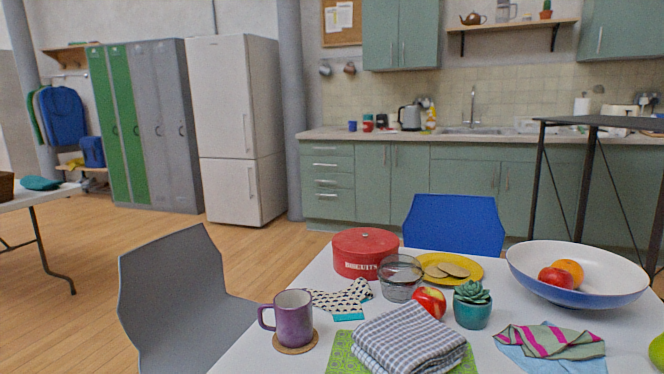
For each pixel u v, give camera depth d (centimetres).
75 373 175.4
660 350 66.4
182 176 392.9
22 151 501.0
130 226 372.2
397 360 63.7
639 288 83.1
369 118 340.0
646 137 236.6
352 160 308.6
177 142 383.8
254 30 371.9
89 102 473.9
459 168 280.6
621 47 249.0
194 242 135.1
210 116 335.8
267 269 272.5
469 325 80.9
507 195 273.6
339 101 359.0
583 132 259.9
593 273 95.8
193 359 117.1
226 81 321.1
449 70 318.5
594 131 234.5
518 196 271.2
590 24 255.0
